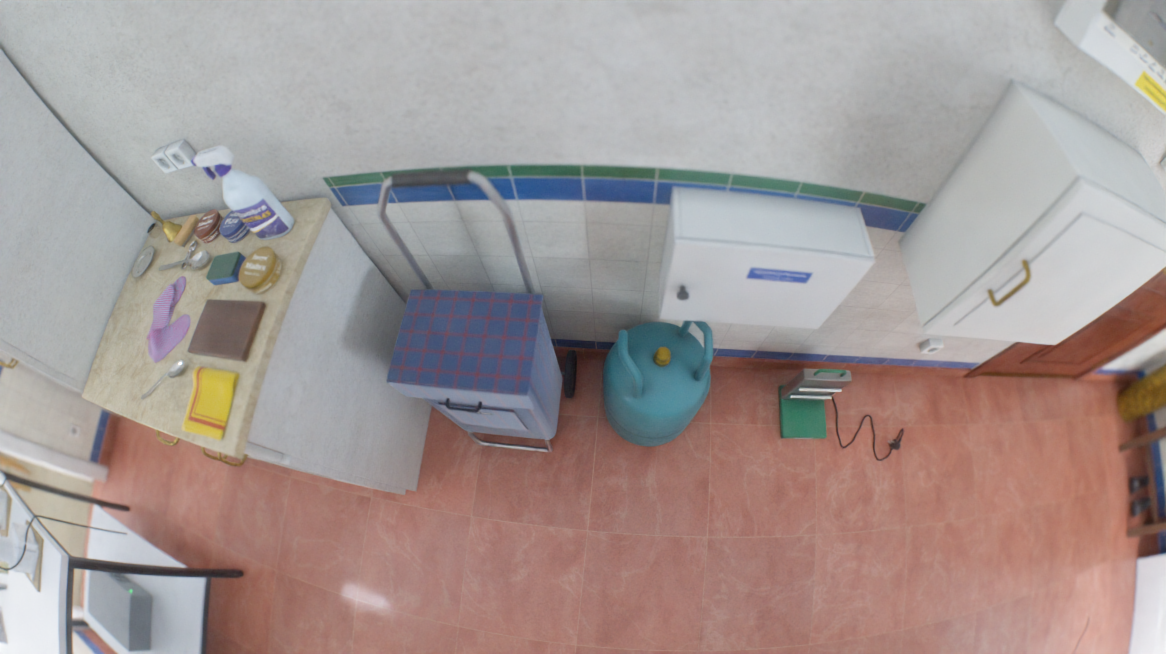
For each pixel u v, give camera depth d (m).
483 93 0.649
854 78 0.520
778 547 1.297
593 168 0.791
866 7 0.410
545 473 1.472
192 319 0.774
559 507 1.419
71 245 0.657
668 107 0.645
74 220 0.654
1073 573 0.980
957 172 0.600
